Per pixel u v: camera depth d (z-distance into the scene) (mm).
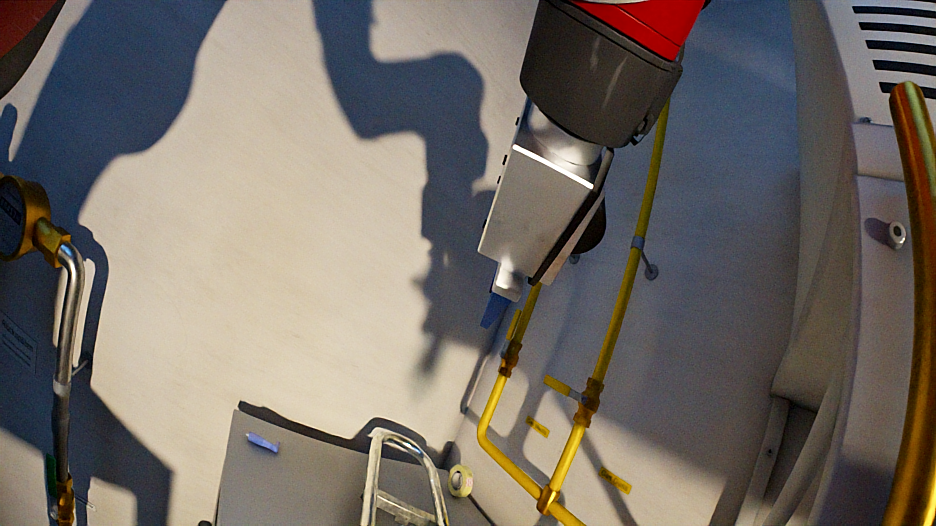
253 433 349
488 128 636
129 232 290
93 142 229
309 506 315
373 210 522
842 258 69
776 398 243
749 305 326
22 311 156
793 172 302
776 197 322
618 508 373
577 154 169
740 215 371
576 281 602
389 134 519
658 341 429
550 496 378
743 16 420
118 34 218
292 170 435
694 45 524
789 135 314
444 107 571
